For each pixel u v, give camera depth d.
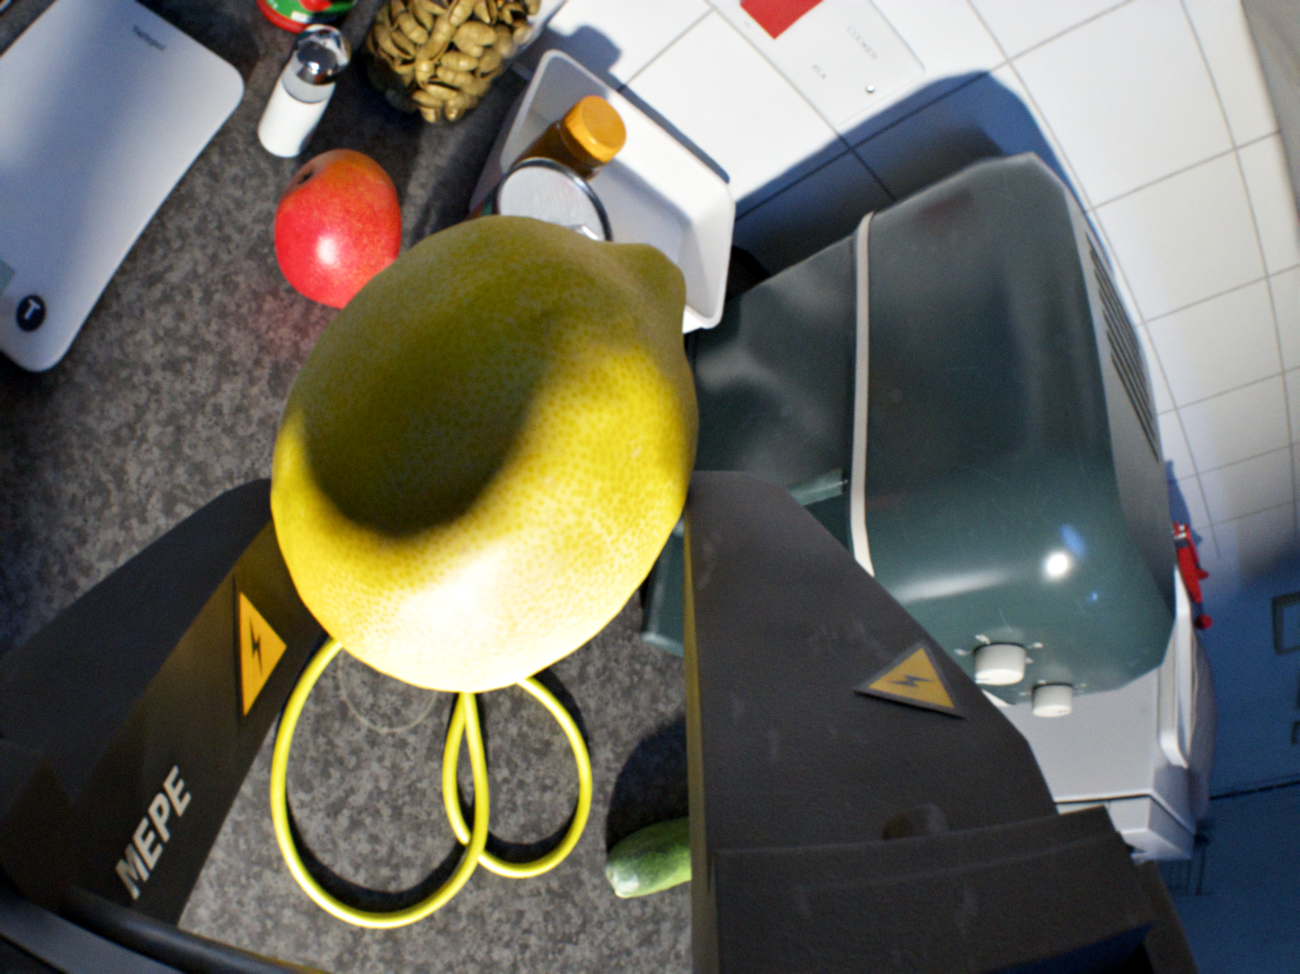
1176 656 0.495
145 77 0.318
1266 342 0.485
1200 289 0.481
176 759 0.077
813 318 0.443
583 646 0.459
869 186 0.539
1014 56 0.393
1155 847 0.558
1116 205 0.457
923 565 0.330
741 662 0.077
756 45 0.458
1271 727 1.476
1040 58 0.385
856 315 0.409
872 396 0.378
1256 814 2.904
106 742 0.065
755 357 0.478
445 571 0.088
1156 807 0.483
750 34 0.441
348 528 0.088
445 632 0.093
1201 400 0.590
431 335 0.087
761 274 0.648
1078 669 0.351
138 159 0.314
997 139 0.457
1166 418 0.635
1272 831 2.741
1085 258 0.337
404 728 0.377
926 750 0.064
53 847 0.052
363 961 0.328
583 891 0.421
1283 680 1.160
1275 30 0.233
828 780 0.062
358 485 0.087
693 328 0.514
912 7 0.393
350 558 0.089
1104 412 0.288
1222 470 0.664
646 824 0.460
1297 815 2.617
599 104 0.411
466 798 0.389
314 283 0.351
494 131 0.495
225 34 0.372
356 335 0.092
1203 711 0.592
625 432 0.092
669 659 0.499
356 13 0.437
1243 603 0.923
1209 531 0.776
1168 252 0.468
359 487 0.087
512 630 0.095
